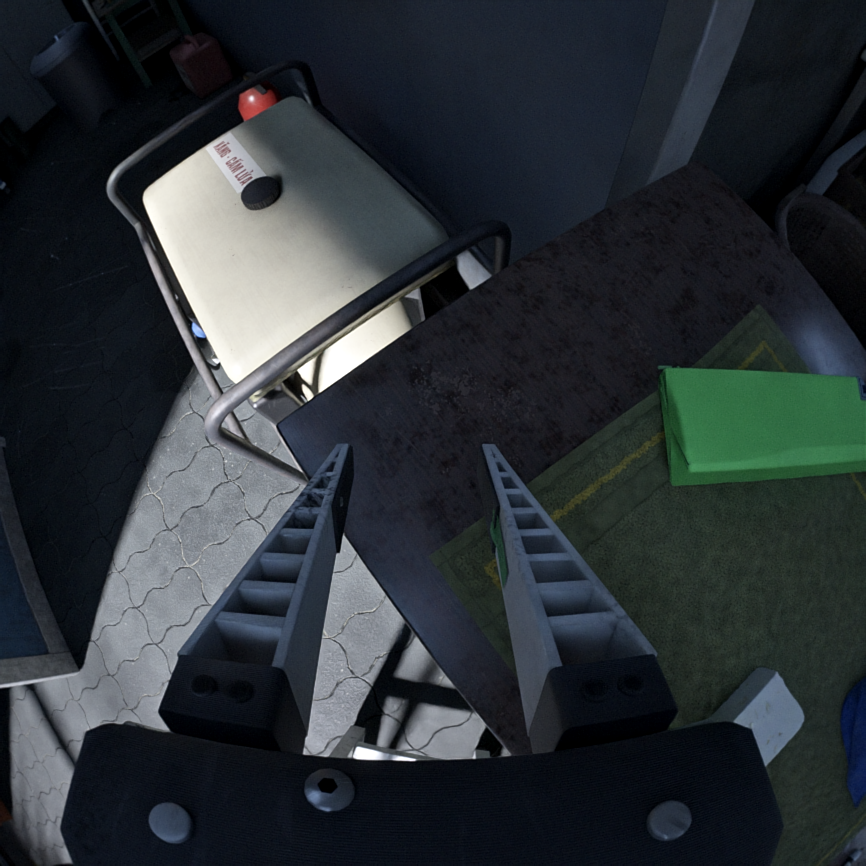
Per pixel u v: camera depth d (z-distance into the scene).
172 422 1.203
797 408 0.309
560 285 0.388
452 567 0.336
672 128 0.461
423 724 0.986
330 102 1.079
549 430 0.359
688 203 0.405
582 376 0.368
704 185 0.411
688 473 0.302
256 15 0.978
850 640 0.288
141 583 1.101
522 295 0.387
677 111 0.432
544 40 0.404
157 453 1.184
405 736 0.981
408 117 0.814
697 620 0.312
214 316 0.683
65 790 0.926
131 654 1.053
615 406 0.360
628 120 0.408
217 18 1.276
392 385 0.375
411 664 1.024
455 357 0.377
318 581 0.099
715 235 0.395
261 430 1.179
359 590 1.072
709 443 0.303
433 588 0.337
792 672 0.290
